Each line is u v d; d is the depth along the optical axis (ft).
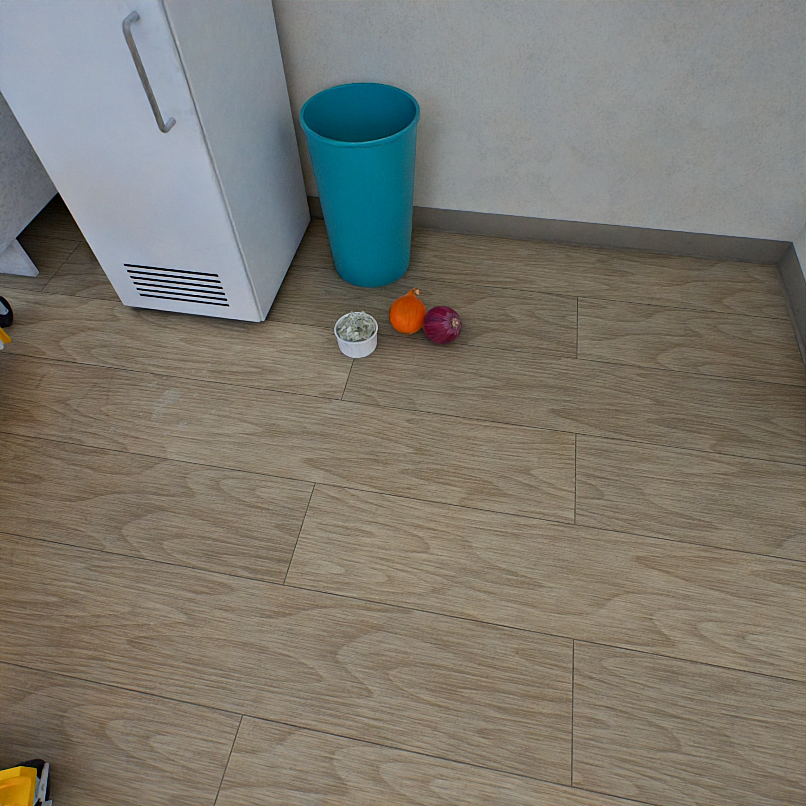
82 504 3.260
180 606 2.905
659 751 2.488
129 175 3.139
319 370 3.809
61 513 3.229
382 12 3.481
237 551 3.072
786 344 3.852
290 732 2.562
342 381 3.749
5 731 2.590
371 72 3.777
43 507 3.254
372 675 2.694
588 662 2.706
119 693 2.673
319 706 2.622
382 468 3.355
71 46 2.614
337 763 2.488
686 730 2.533
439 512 3.181
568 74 3.563
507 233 4.570
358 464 3.375
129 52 2.586
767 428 3.459
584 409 3.573
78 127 2.954
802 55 3.255
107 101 2.803
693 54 3.351
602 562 2.991
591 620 2.820
